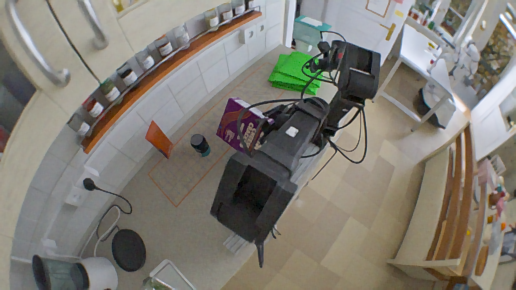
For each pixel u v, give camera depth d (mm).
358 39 1317
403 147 1685
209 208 623
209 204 630
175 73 584
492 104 1229
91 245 523
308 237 1354
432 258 757
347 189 1519
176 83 632
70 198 385
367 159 1640
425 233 960
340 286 1137
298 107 347
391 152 1664
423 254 831
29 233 223
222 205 240
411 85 2161
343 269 1205
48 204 319
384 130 1787
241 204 231
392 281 1079
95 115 366
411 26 1832
